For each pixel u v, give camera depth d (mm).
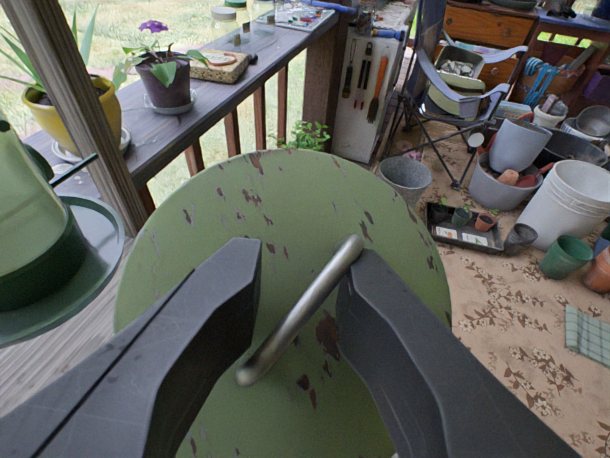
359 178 132
